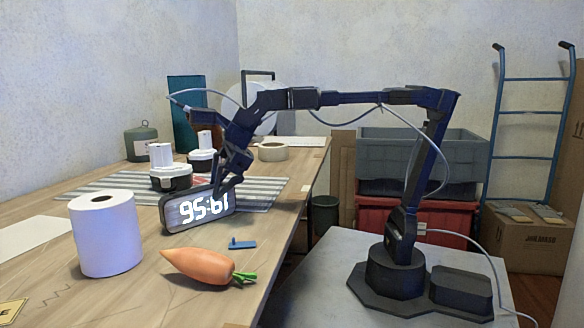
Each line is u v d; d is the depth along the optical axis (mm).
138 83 1246
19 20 803
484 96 2057
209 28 1817
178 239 568
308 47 2176
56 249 542
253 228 605
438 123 634
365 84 2171
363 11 2056
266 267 480
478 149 1491
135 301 411
